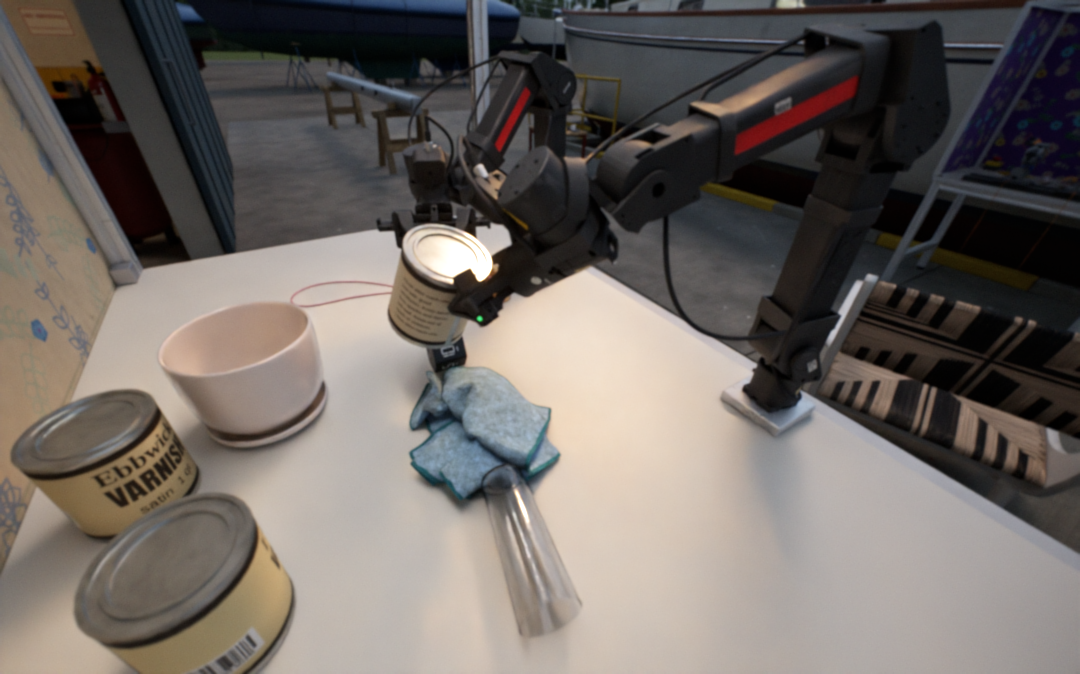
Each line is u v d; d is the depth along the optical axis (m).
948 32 2.837
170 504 0.349
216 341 0.584
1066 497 1.546
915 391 1.496
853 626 0.390
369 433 0.576
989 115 2.544
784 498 0.501
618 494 0.502
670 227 3.868
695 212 4.243
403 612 0.394
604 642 0.376
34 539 0.446
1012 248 3.064
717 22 4.225
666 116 5.244
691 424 0.599
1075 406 1.024
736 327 2.472
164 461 0.448
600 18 6.083
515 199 0.342
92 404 0.446
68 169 0.822
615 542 0.453
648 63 5.220
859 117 0.400
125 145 2.889
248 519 0.339
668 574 0.426
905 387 1.510
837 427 0.598
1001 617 0.398
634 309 0.864
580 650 0.371
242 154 6.165
